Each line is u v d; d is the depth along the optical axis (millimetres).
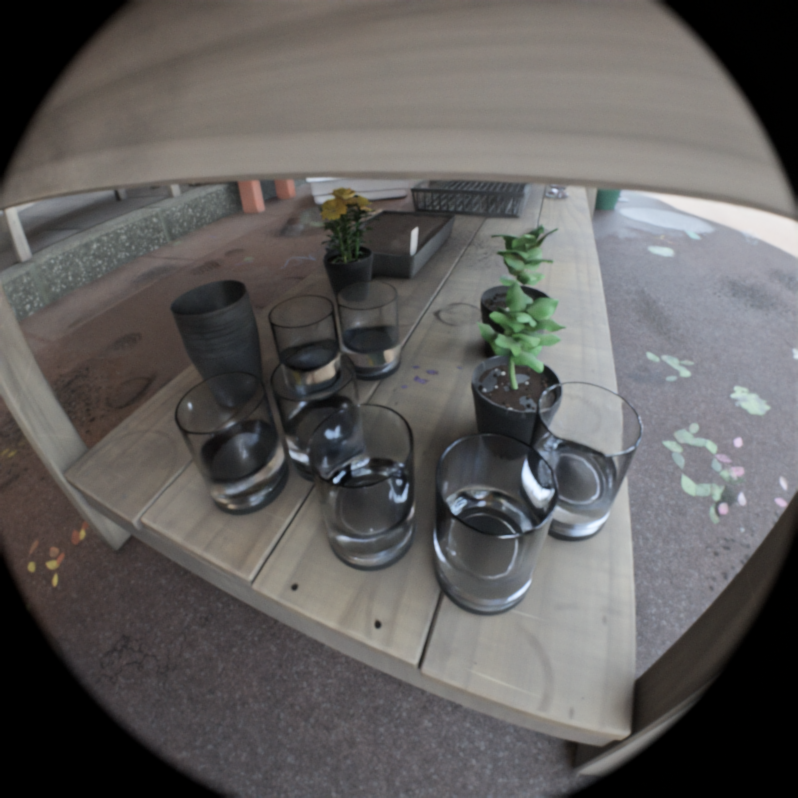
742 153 59
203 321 396
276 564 309
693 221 1537
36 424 363
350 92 82
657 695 187
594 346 535
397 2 69
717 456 543
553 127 71
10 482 571
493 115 74
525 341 311
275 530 334
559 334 565
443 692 269
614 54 61
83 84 108
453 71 73
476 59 70
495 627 260
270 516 346
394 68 76
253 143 98
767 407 614
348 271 640
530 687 227
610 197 1636
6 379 326
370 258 655
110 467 400
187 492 371
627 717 203
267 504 354
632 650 236
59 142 126
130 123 109
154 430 447
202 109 98
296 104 88
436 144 81
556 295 668
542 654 243
